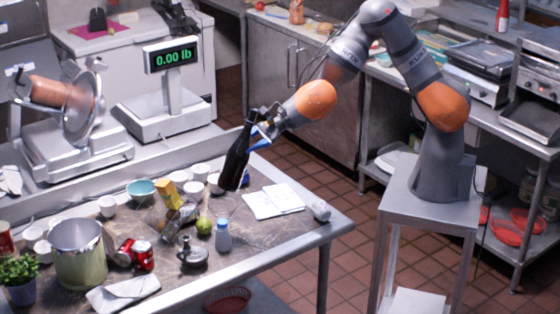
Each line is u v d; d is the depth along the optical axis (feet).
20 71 8.578
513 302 10.858
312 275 11.582
